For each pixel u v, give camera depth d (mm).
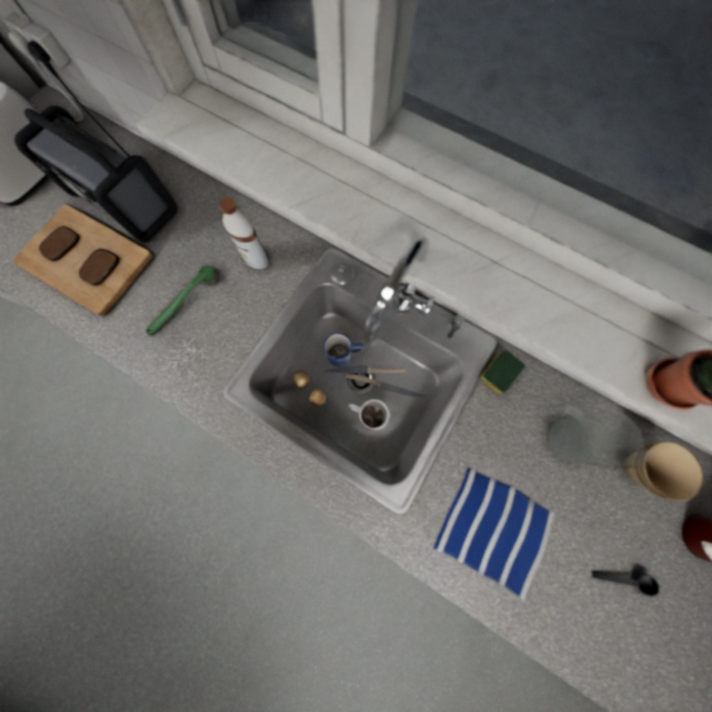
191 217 964
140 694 1412
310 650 1451
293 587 1513
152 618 1484
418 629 1470
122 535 1571
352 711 1395
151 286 907
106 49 757
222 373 843
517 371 810
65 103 1077
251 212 967
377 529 749
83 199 981
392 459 951
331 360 955
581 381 831
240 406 818
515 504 761
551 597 714
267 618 1482
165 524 1583
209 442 1680
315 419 980
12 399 1740
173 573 1529
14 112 862
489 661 1439
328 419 980
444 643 1456
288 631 1469
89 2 656
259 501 1608
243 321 880
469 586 720
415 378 1011
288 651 1450
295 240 943
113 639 1463
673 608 708
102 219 963
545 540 741
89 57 825
